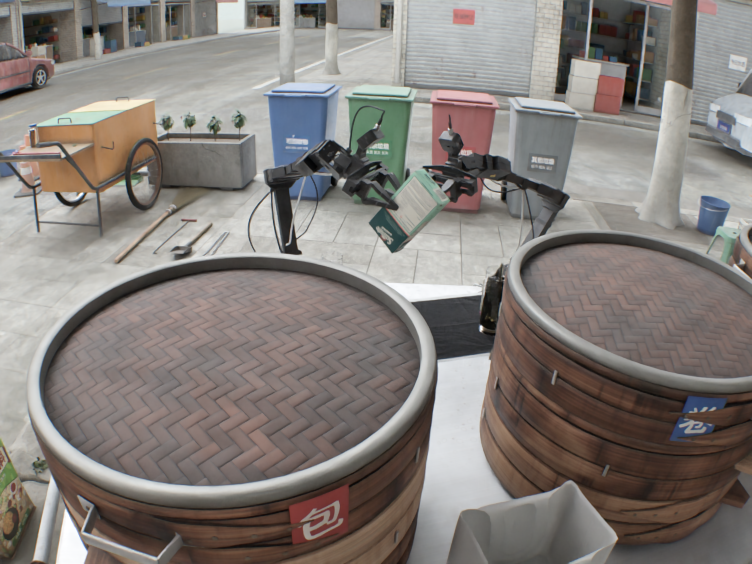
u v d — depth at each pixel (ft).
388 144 13.280
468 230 12.899
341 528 1.690
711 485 2.230
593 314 2.482
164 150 14.669
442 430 3.302
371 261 11.241
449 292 5.963
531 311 2.463
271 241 12.000
